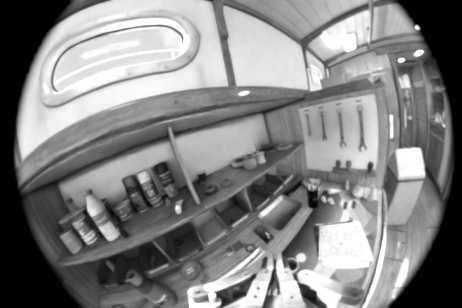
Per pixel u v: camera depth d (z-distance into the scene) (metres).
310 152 0.672
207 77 0.281
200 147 0.629
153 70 0.197
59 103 0.074
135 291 0.180
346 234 0.269
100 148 0.195
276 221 0.491
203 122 0.526
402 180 0.392
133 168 0.439
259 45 0.365
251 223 0.526
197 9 0.205
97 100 0.141
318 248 0.282
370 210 0.286
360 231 0.242
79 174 0.272
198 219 0.586
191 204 0.386
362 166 0.415
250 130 0.830
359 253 0.175
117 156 0.395
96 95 0.137
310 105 0.582
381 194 0.307
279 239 0.392
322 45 0.607
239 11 0.281
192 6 0.194
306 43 0.533
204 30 0.240
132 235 0.233
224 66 0.303
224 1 0.225
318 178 0.678
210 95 0.274
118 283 0.174
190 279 0.253
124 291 0.157
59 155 0.083
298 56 0.557
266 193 0.690
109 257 0.273
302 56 0.591
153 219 0.326
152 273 0.288
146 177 0.396
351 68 0.839
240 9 0.272
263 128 0.908
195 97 0.254
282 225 0.456
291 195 0.637
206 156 0.650
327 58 0.834
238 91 0.322
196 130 0.615
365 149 0.371
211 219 0.626
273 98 0.416
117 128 0.165
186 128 0.541
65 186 0.210
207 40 0.254
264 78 0.407
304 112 0.621
